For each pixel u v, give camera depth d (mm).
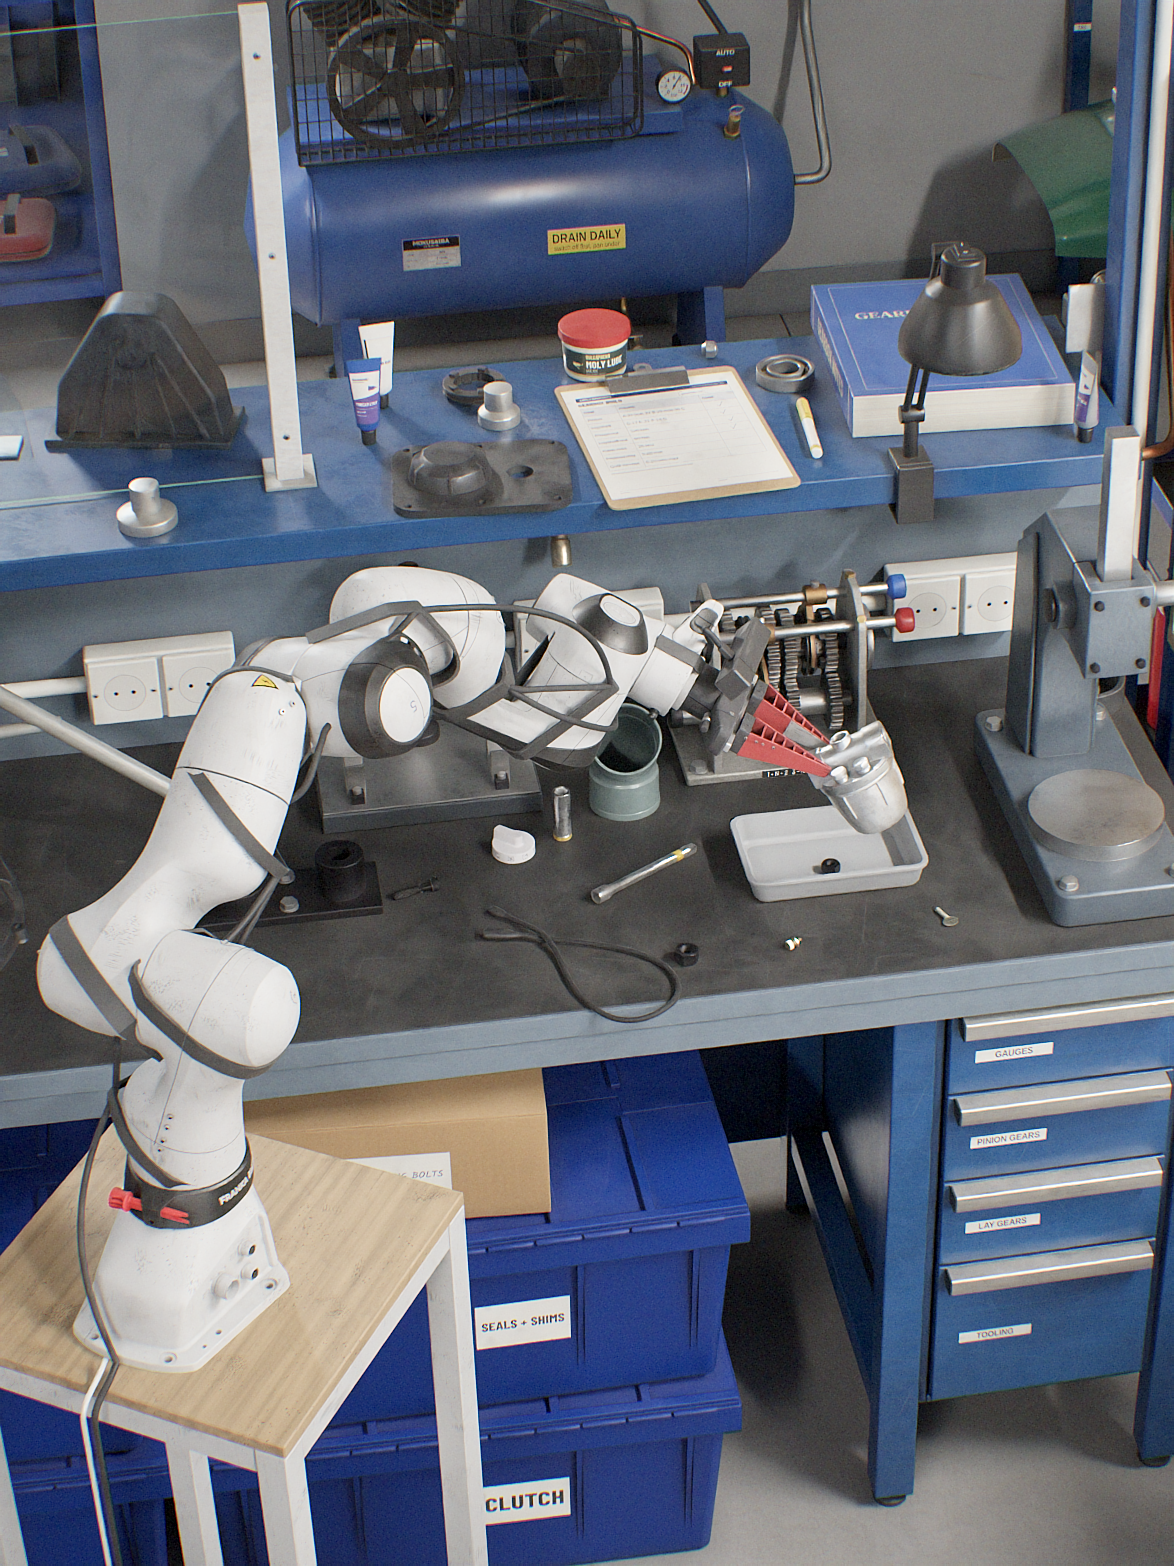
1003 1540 3977
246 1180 3031
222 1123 2971
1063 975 3561
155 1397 2966
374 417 3820
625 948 3565
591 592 3410
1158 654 4611
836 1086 4282
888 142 6681
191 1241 3002
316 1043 3449
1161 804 3671
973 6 6539
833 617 3996
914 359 3431
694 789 3832
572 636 3317
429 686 3019
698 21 6465
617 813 3776
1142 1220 3819
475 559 3870
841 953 3560
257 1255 3071
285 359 3681
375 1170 3228
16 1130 3776
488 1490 3843
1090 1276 3857
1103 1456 4092
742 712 3443
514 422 3867
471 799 3778
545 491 3717
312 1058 3457
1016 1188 3730
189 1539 3647
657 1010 3472
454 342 6772
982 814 3777
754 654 3407
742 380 3962
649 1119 3773
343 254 6098
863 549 3949
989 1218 3776
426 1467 3779
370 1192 3201
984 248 6853
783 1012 3528
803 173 6386
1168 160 3753
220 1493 3776
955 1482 4062
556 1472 3842
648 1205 3638
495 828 3727
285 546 3681
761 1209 4504
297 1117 3551
